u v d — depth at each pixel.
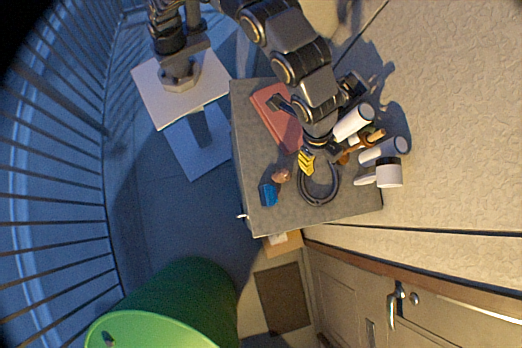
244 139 0.504
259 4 0.141
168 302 0.590
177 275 0.886
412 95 0.407
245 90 0.507
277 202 0.520
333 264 1.107
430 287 0.441
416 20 0.306
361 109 0.411
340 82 0.497
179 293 0.693
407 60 0.381
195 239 1.346
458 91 0.292
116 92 1.187
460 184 0.345
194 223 1.348
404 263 0.550
